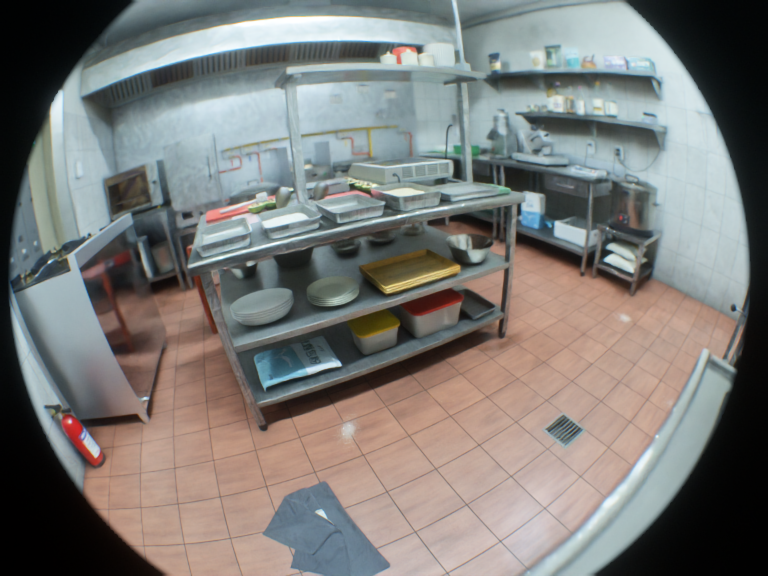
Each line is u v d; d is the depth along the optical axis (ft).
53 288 2.806
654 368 4.176
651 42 4.434
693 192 5.193
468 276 4.838
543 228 9.337
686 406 0.834
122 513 2.381
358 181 5.804
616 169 7.348
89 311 3.171
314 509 3.004
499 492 3.029
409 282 4.494
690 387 0.907
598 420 3.627
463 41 10.903
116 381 3.624
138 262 5.281
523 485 3.040
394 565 2.334
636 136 6.359
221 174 9.912
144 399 3.953
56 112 3.650
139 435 3.811
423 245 6.133
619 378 4.244
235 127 9.541
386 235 6.745
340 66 3.588
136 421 4.082
